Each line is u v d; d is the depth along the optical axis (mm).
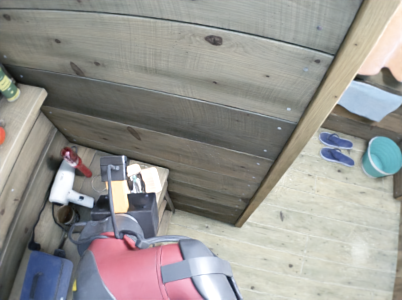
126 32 473
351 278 1557
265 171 855
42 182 997
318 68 423
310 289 1551
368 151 1711
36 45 571
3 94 687
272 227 1722
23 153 886
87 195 1036
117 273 325
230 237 1708
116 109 757
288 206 1772
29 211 945
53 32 516
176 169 1071
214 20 400
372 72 1196
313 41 378
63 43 543
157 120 750
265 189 965
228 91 552
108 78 626
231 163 872
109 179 395
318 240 1672
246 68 477
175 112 686
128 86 636
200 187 1198
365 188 1795
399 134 1732
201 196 1327
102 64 581
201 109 641
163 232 1638
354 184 1816
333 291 1534
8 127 683
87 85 680
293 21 359
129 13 428
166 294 311
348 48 353
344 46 356
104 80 644
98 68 599
